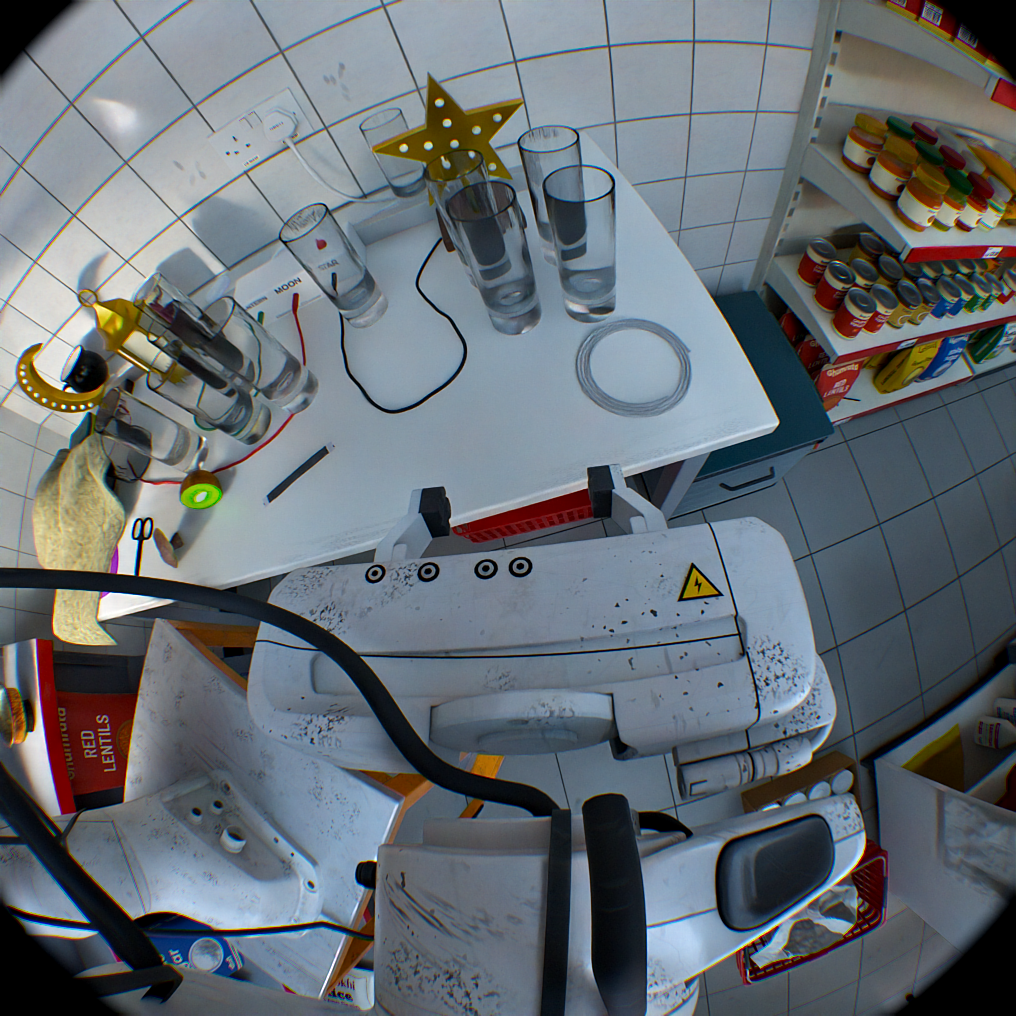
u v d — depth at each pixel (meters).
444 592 0.146
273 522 0.446
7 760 0.386
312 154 0.504
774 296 1.046
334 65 0.377
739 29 0.360
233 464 0.482
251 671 0.127
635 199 0.483
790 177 0.643
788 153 0.604
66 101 0.216
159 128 0.348
